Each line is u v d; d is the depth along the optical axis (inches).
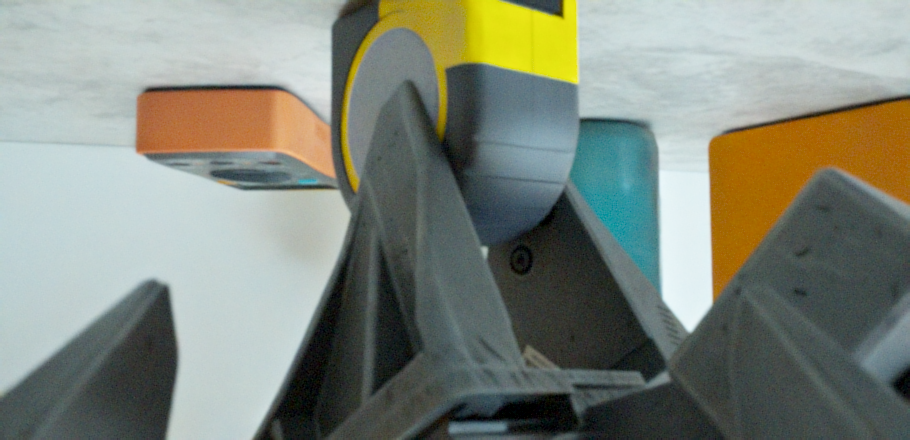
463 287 5.81
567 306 7.93
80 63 10.73
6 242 16.61
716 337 4.88
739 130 16.08
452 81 6.98
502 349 5.64
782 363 3.24
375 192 7.29
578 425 5.82
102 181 17.30
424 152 6.75
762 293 3.58
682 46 10.10
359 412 5.71
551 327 8.04
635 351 7.39
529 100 7.22
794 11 8.77
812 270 4.52
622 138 14.46
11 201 16.69
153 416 3.50
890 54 10.53
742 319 3.70
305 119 12.89
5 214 16.64
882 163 13.12
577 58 7.69
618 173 14.34
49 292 16.82
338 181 8.50
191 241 17.85
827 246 4.48
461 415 5.41
